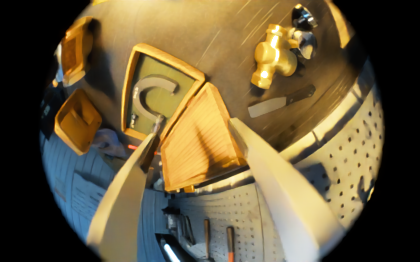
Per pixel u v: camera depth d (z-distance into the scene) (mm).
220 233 358
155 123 216
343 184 83
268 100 205
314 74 153
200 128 164
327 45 85
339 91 139
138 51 105
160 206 1442
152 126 224
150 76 142
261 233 216
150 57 123
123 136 279
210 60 149
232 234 292
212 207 491
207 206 531
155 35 105
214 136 137
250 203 321
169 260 311
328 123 204
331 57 102
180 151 205
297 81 174
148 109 192
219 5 80
